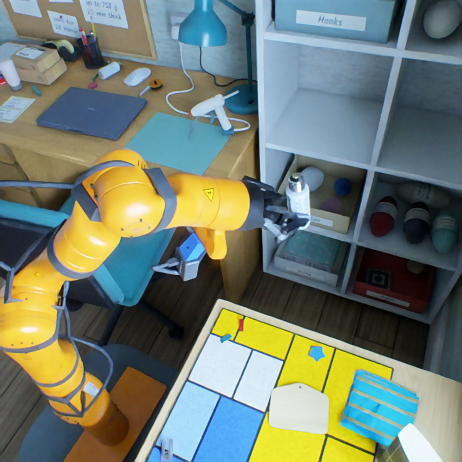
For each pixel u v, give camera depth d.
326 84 1.442
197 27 1.062
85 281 1.155
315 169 1.590
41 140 1.427
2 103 1.592
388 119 1.146
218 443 0.786
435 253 1.419
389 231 1.492
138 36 1.639
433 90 1.310
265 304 1.811
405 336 1.673
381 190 1.619
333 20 0.984
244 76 1.593
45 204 1.804
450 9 0.899
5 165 1.645
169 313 1.819
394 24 1.026
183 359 1.686
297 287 1.852
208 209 0.555
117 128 1.401
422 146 1.252
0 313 0.639
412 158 1.223
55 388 0.808
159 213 0.493
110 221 0.473
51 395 0.842
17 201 1.840
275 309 1.793
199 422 0.812
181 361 1.679
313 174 1.579
